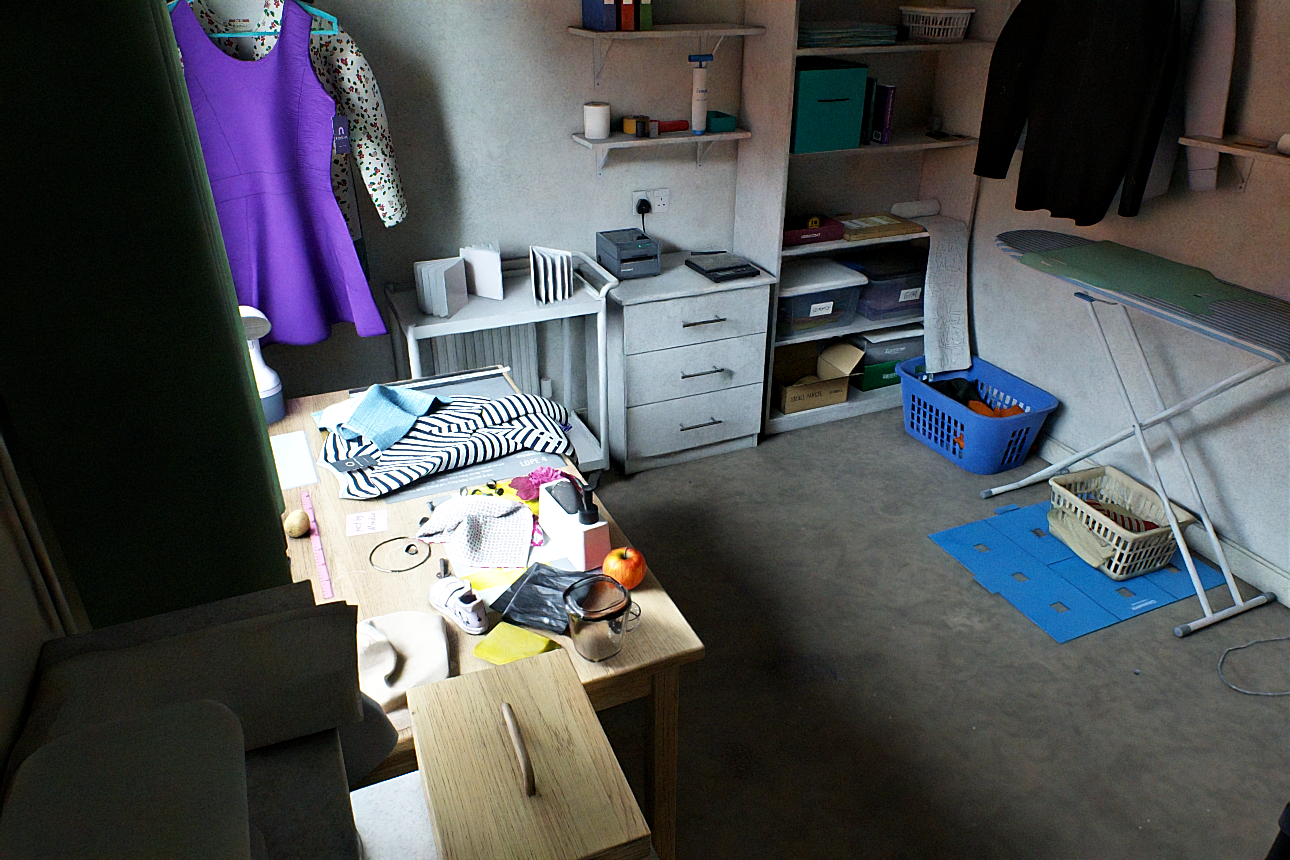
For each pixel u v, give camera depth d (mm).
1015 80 2906
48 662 680
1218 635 2577
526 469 1897
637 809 972
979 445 3280
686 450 3404
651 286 3094
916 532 3022
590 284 3276
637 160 3245
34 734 588
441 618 1422
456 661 1384
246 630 703
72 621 733
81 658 666
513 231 3169
